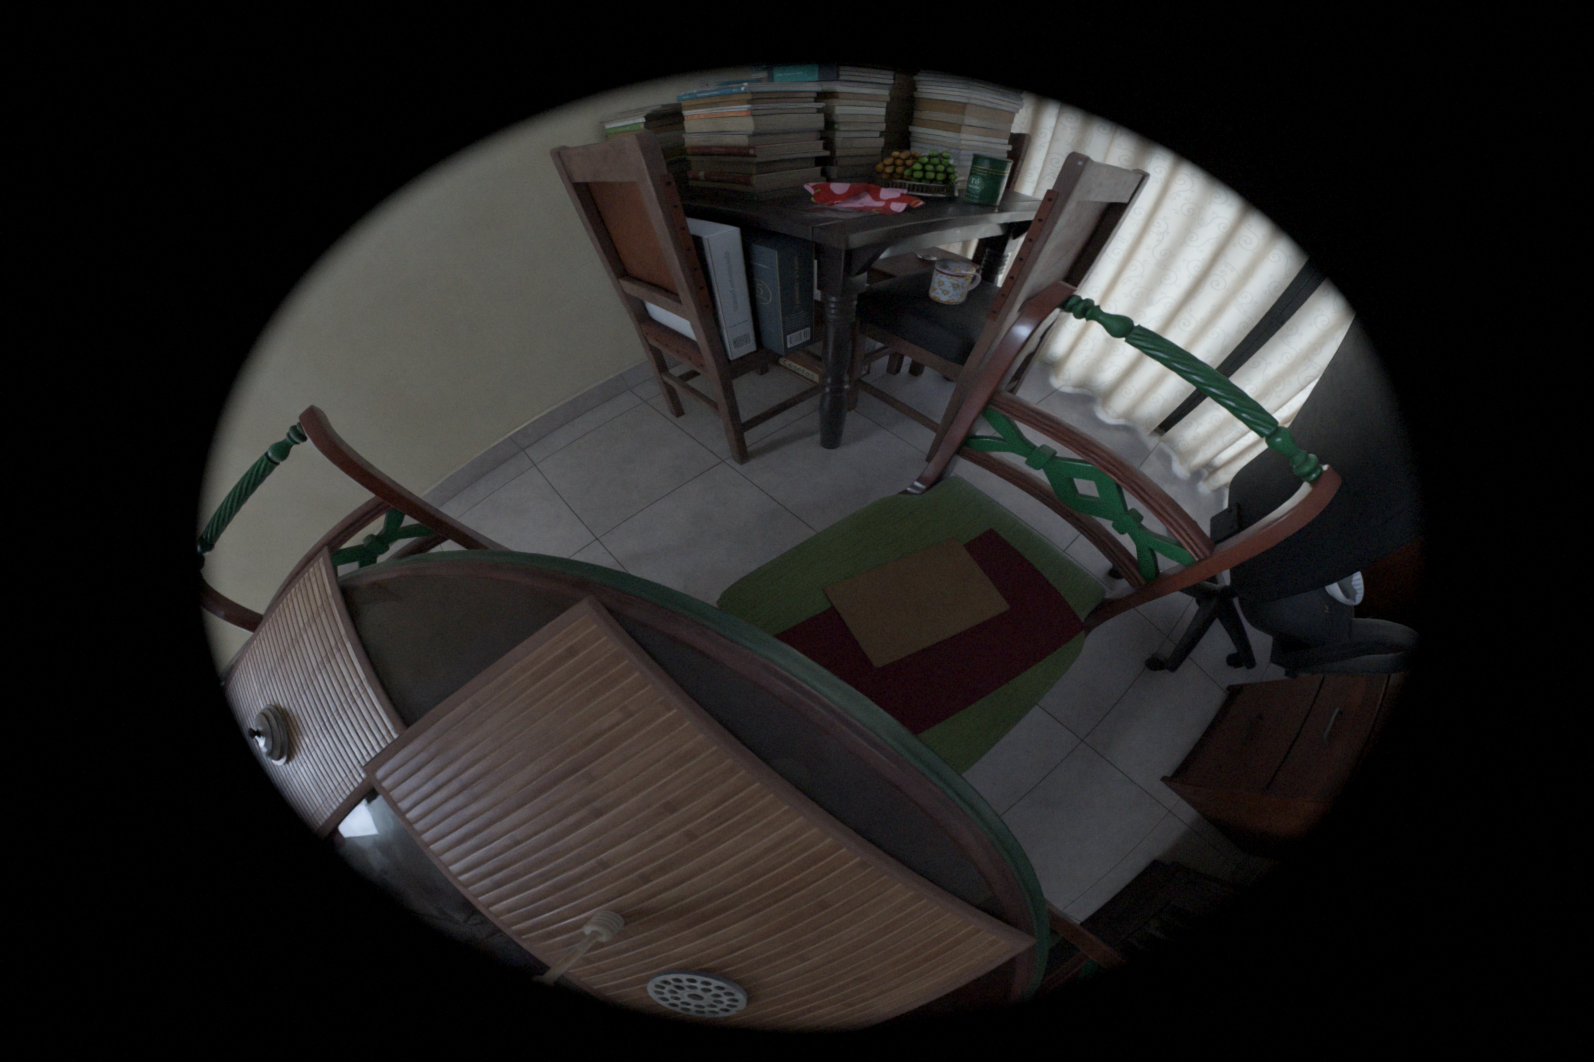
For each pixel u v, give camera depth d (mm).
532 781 223
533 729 239
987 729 506
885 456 1249
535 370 1067
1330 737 434
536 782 223
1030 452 538
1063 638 557
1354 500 330
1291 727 567
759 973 159
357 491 889
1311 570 435
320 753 206
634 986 142
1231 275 612
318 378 569
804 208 537
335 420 689
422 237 493
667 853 206
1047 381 1426
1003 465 589
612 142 316
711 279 613
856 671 539
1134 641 998
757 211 531
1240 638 873
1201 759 752
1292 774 454
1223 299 700
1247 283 621
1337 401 356
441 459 1062
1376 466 278
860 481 1209
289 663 241
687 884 196
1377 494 281
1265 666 936
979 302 831
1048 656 547
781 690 266
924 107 454
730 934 177
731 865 204
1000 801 830
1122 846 738
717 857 206
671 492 1195
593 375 1236
